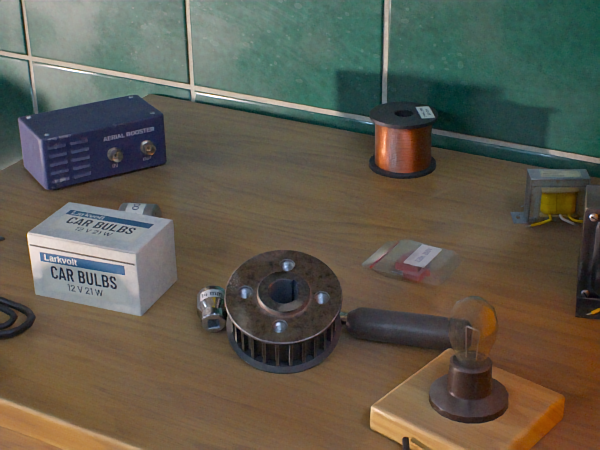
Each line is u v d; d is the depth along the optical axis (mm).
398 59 938
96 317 704
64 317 705
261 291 642
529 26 870
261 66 1008
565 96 878
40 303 721
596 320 693
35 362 659
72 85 1130
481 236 798
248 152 944
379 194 864
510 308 707
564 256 769
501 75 898
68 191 877
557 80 876
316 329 629
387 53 943
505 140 918
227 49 1019
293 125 999
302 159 929
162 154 911
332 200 856
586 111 875
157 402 621
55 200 862
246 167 915
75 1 1085
